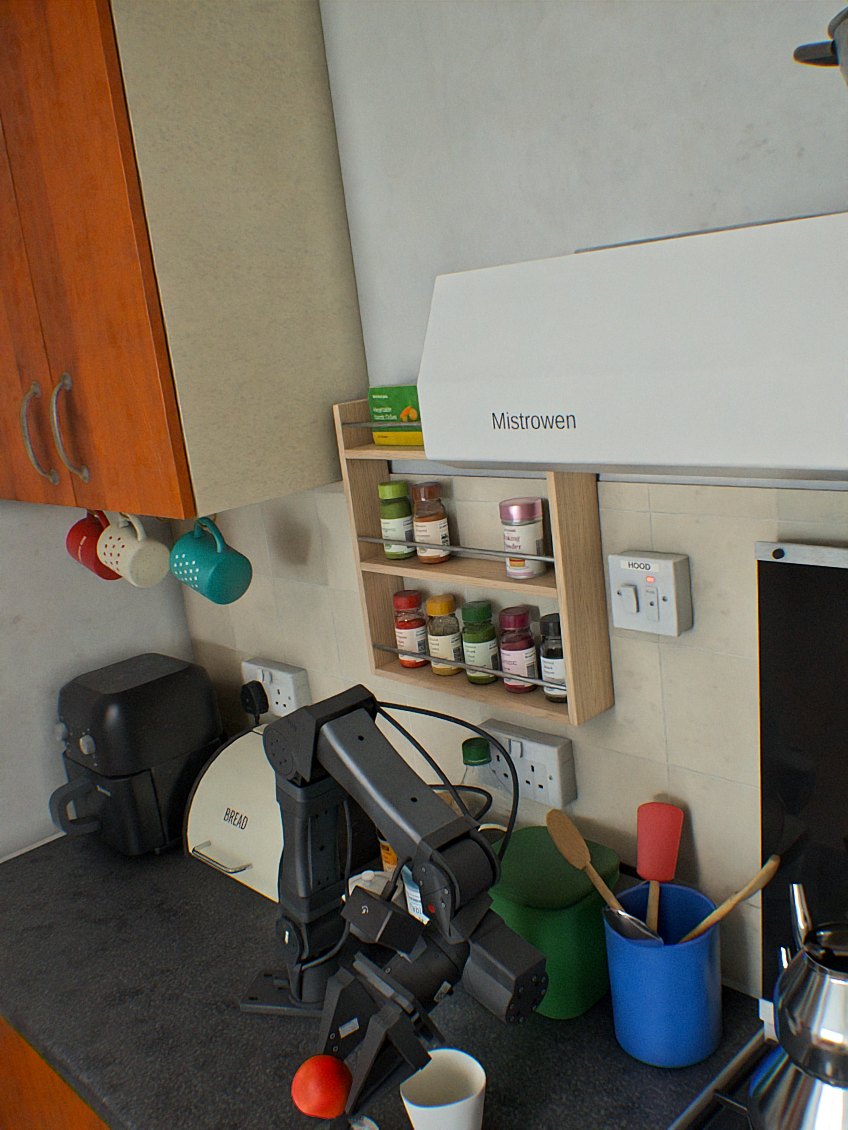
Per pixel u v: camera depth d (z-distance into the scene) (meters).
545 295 0.610
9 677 1.739
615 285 0.574
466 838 0.996
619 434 0.572
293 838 1.166
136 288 1.194
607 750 1.271
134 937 1.477
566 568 1.153
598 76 1.050
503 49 1.126
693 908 1.155
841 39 0.619
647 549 1.150
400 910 0.966
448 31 1.173
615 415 0.571
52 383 1.423
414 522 1.340
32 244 1.359
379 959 1.358
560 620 1.170
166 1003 1.317
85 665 1.833
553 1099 1.078
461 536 1.362
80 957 1.442
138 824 1.660
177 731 1.693
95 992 1.357
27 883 1.667
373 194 1.329
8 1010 1.355
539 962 0.952
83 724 1.660
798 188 0.933
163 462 1.251
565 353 0.592
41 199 1.309
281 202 1.300
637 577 1.126
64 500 1.488
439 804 1.021
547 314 0.606
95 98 1.156
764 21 0.914
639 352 0.555
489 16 1.127
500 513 1.219
